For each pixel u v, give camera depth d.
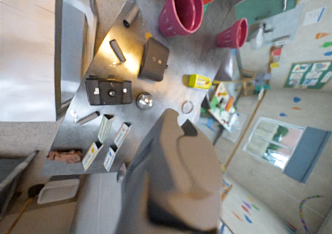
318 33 1.357
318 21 1.254
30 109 0.252
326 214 1.569
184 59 0.439
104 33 0.861
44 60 0.240
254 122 2.949
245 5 1.111
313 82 2.049
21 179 0.822
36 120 0.266
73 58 0.639
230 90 3.023
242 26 0.465
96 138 0.324
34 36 0.217
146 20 0.296
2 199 0.656
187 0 0.273
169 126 0.074
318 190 1.720
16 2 0.187
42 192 0.720
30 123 0.756
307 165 1.897
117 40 0.270
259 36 1.757
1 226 0.670
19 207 0.801
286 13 1.351
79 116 0.276
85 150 0.314
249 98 3.310
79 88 0.255
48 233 0.762
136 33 0.293
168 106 0.475
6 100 0.221
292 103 2.453
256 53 2.187
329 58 1.544
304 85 2.232
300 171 1.934
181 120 0.572
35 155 0.786
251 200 2.021
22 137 0.750
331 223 1.427
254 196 2.315
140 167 0.070
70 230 0.815
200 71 0.532
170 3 0.219
